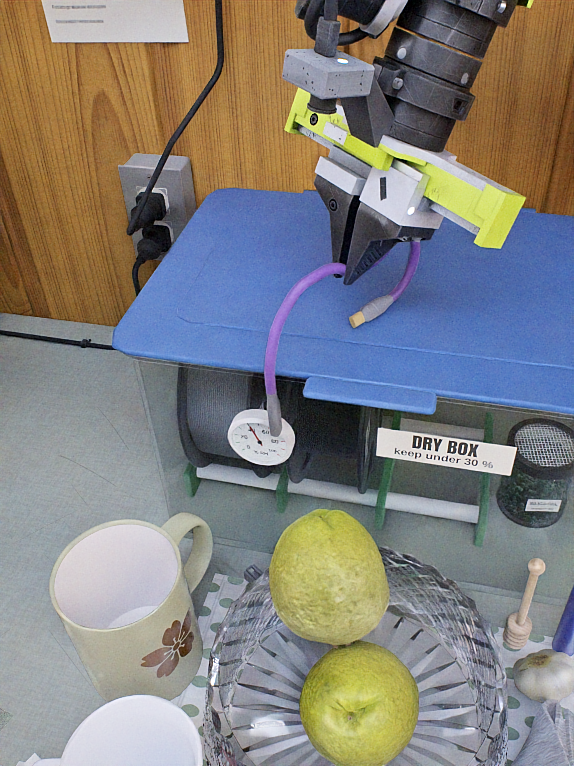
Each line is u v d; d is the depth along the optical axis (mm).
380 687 483
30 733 568
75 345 940
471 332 535
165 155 710
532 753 513
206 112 745
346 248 495
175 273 613
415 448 545
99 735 484
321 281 592
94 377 891
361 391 494
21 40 741
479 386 493
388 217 447
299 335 541
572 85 646
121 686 551
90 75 749
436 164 431
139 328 557
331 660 507
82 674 604
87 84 756
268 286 589
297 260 617
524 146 690
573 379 495
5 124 811
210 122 751
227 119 745
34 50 745
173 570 589
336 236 492
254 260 620
